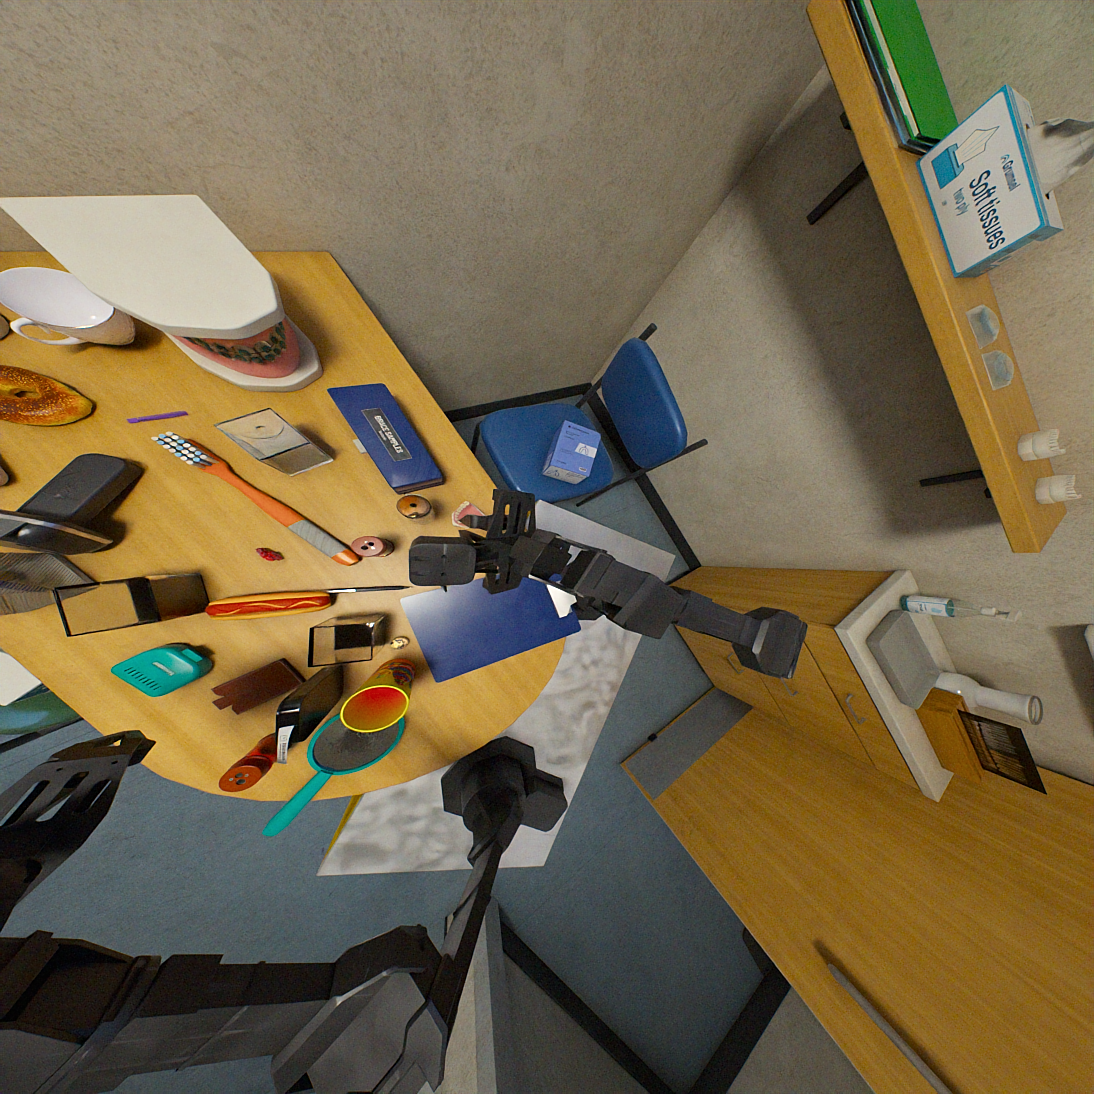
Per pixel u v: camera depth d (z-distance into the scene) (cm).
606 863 139.4
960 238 42.6
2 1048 13.3
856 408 74.2
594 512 149.9
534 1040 97.1
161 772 38.4
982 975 62.2
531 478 87.0
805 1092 137.4
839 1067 139.8
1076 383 50.6
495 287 69.5
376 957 22.6
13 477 35.6
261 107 33.8
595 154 51.0
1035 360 52.2
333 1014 20.2
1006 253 42.5
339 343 49.2
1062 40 37.9
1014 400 51.4
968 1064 54.8
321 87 34.0
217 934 90.5
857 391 72.2
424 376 91.0
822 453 85.8
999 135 36.9
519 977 109.5
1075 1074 51.0
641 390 71.4
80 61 27.6
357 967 22.0
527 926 124.3
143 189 36.2
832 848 88.7
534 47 37.1
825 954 71.7
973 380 45.9
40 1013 14.5
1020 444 50.0
